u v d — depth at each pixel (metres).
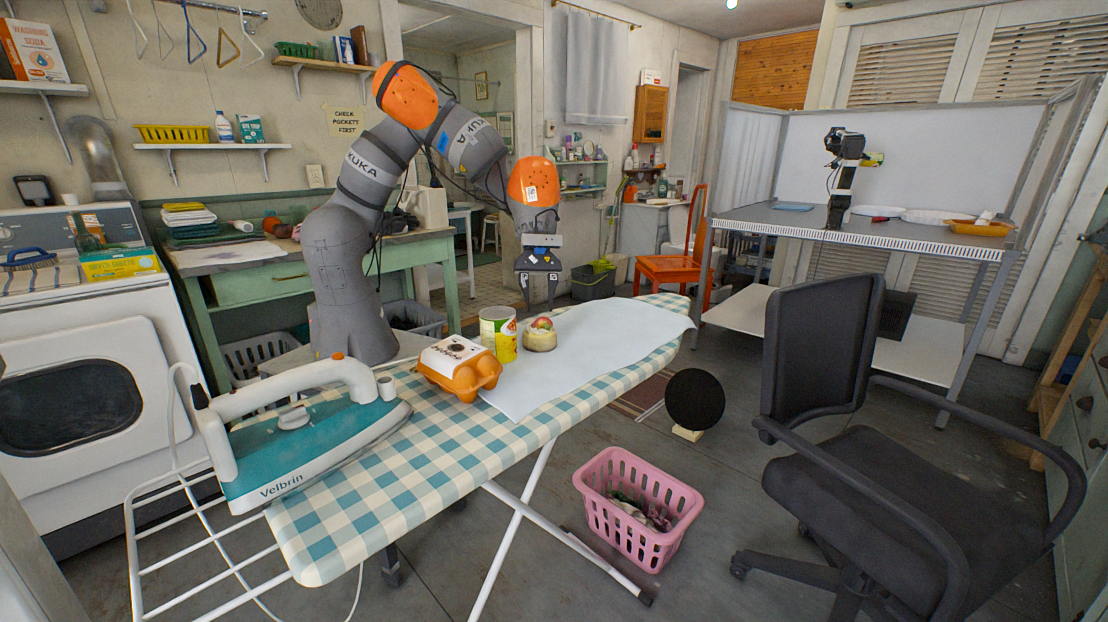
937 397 1.180
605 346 0.954
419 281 2.874
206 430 0.469
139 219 1.723
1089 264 2.389
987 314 1.850
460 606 1.293
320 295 1.155
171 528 1.559
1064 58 2.276
